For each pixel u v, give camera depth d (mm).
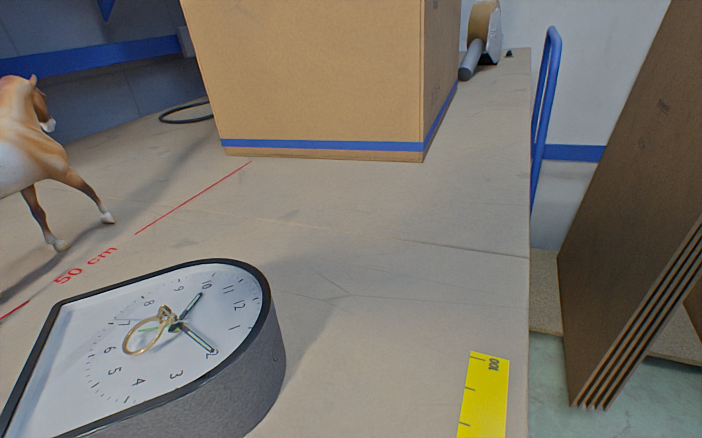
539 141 925
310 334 226
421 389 186
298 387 195
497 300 234
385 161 458
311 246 311
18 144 285
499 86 746
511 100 644
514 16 1235
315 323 234
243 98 483
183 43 939
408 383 190
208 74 482
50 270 322
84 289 292
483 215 324
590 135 1328
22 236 386
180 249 329
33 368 163
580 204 1354
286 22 410
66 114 777
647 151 895
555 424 1018
